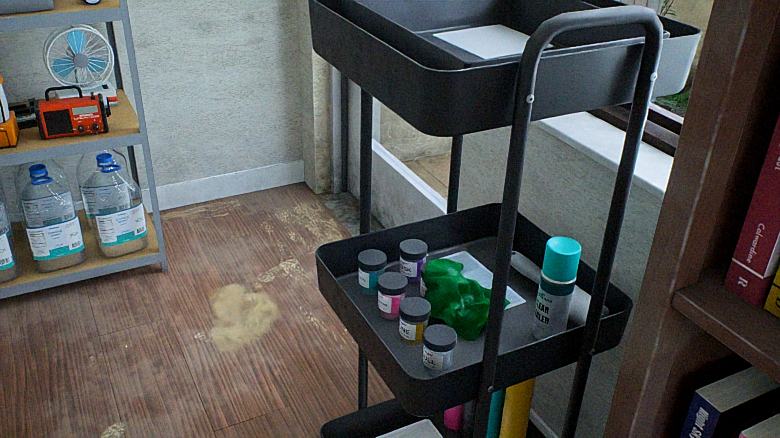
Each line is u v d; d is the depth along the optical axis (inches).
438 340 40.98
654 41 32.59
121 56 85.43
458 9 44.00
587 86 33.12
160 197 95.68
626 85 34.29
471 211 53.51
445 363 41.48
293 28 93.66
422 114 30.67
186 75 90.09
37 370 69.79
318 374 70.39
